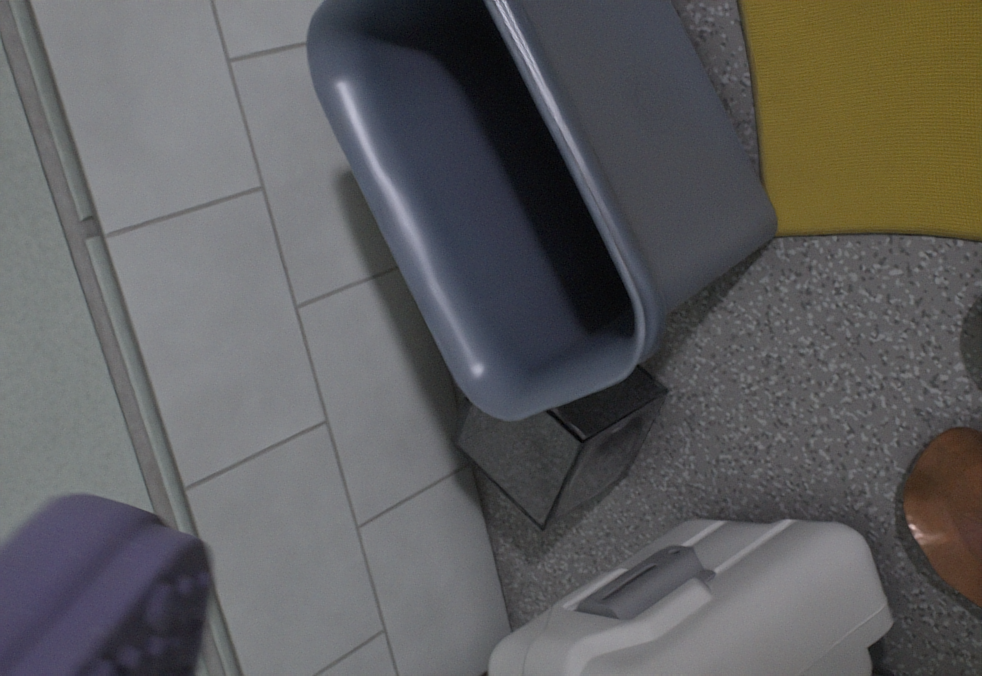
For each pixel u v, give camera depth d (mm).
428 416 779
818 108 527
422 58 579
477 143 580
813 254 556
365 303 739
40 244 603
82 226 621
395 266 754
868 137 515
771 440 614
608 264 605
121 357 639
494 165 582
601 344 518
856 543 569
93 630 66
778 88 538
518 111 598
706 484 658
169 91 640
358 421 739
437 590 792
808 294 566
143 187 633
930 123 493
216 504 672
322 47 550
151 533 77
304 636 718
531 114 602
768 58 536
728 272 596
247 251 679
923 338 530
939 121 490
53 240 608
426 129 568
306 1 698
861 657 563
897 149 507
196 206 655
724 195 537
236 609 684
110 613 68
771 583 544
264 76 681
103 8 613
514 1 468
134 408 646
